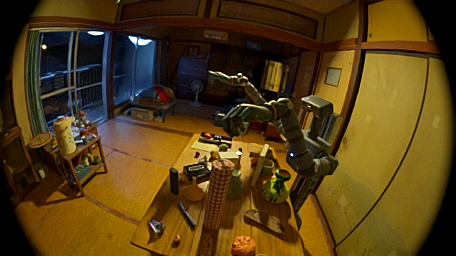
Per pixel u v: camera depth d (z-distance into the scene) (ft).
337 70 5.081
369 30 2.966
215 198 1.389
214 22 6.372
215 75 3.158
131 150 6.436
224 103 15.115
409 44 1.429
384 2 1.817
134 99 9.907
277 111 1.540
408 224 1.157
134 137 7.500
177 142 7.886
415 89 1.612
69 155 2.971
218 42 13.107
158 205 1.802
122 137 7.239
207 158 2.933
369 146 3.215
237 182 2.132
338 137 4.659
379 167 2.677
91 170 4.011
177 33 14.495
